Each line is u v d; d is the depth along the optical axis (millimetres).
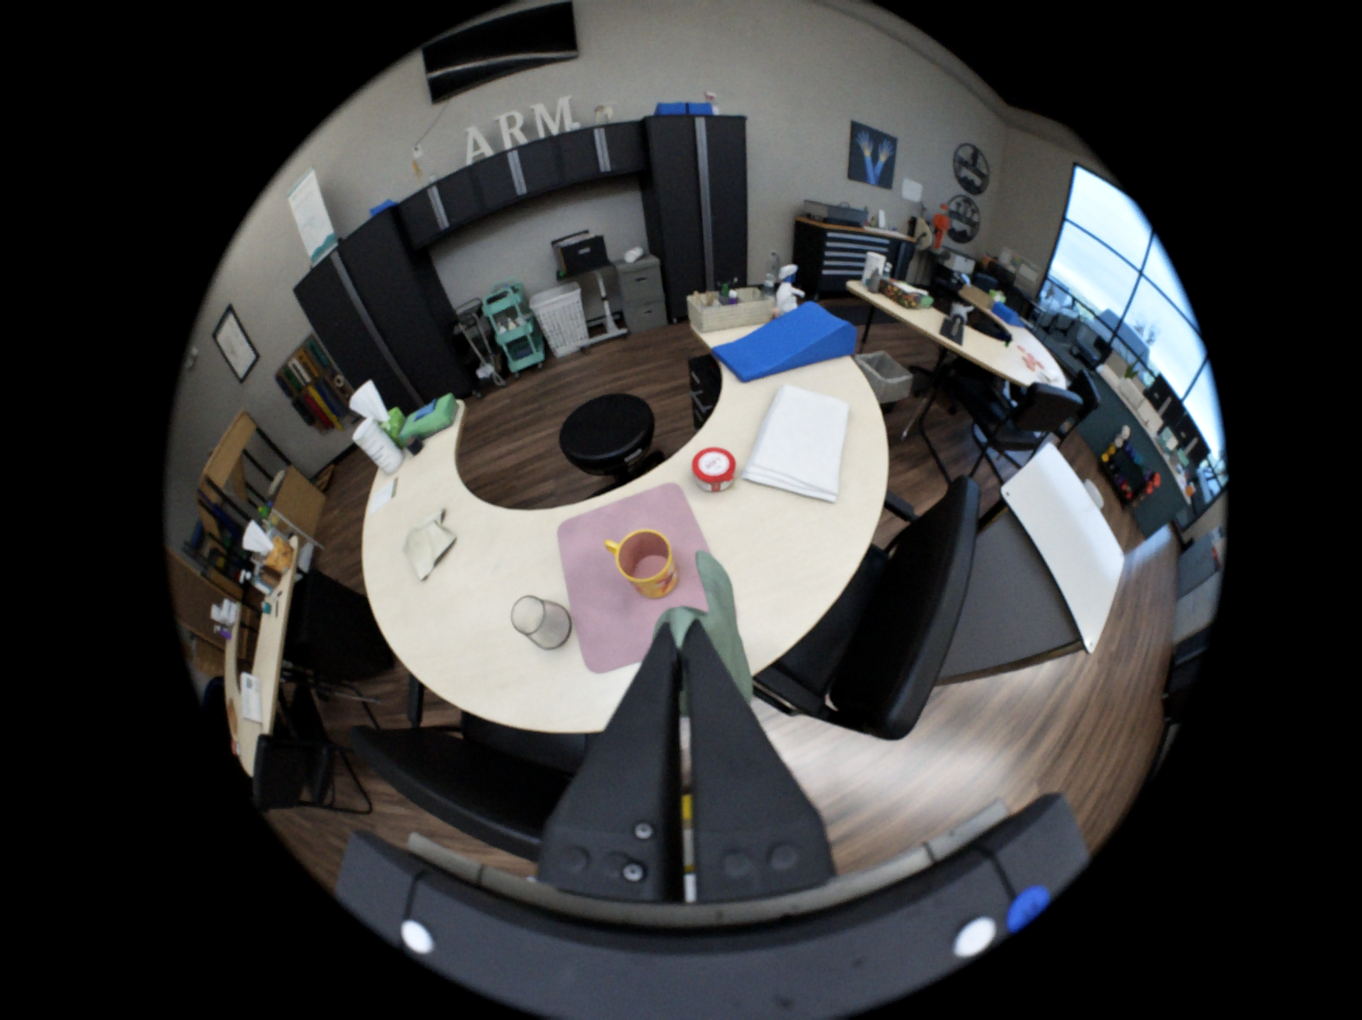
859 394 821
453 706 1016
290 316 844
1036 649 394
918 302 1194
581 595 556
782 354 861
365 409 737
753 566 572
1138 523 1011
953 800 641
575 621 529
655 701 63
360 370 1490
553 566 595
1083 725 531
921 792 712
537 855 230
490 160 967
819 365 904
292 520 1352
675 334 2477
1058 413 820
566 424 1159
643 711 60
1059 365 2490
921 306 1239
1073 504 415
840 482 658
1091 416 1470
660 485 679
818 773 855
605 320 2586
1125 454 1109
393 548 640
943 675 741
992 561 523
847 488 648
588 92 873
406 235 1063
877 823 681
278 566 554
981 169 1489
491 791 332
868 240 2209
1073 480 451
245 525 1410
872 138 1452
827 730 947
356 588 1344
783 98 1144
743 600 539
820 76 872
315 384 1438
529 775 445
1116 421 1146
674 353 2296
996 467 1536
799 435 712
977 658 593
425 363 1824
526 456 1812
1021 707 773
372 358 1499
